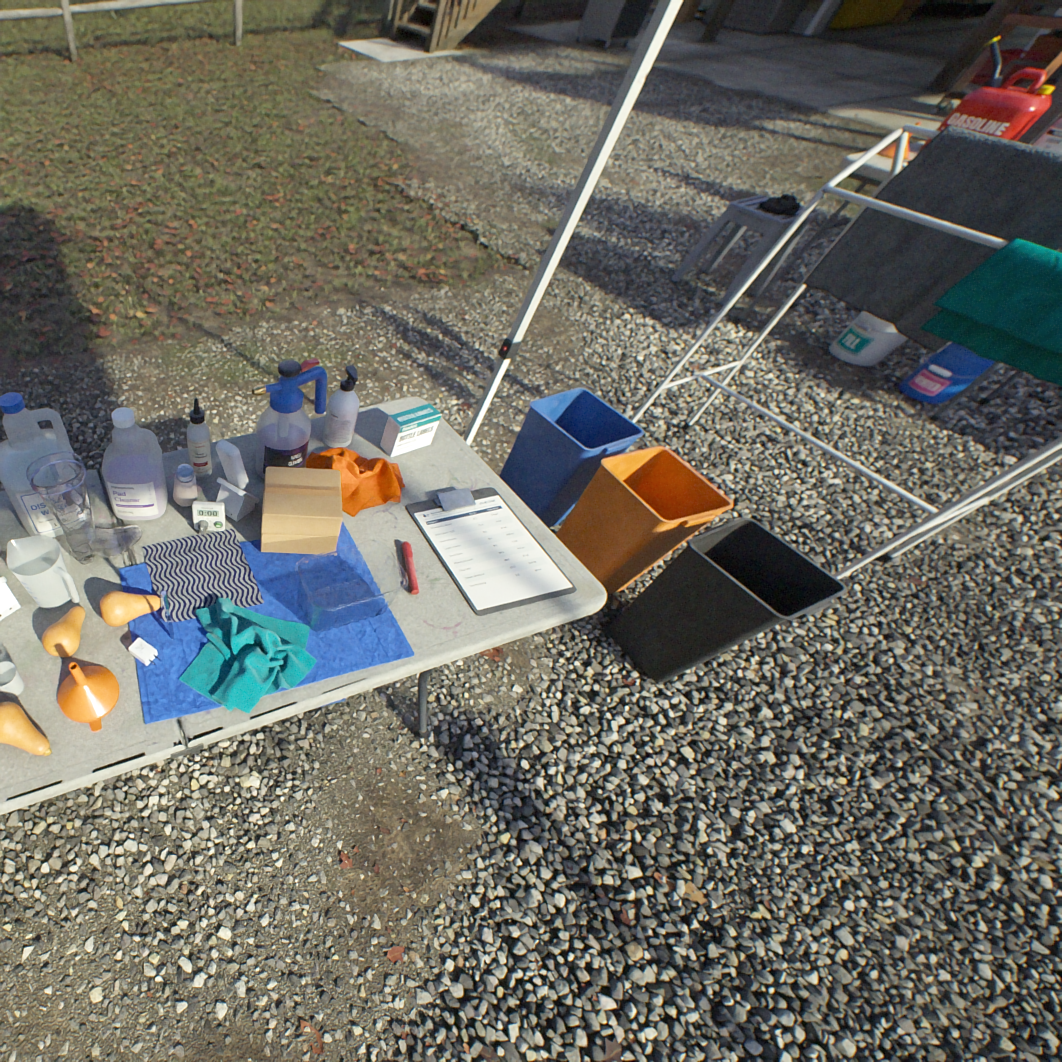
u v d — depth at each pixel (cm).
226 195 435.1
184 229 395.7
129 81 665.3
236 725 85.8
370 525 110.8
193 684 89.2
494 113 550.8
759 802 148.3
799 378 267.6
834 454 180.7
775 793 151.0
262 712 86.8
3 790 80.1
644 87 602.8
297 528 99.3
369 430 129.3
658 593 156.7
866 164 233.1
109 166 476.9
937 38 724.5
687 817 146.3
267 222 397.0
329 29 840.3
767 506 216.1
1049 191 128.6
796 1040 118.8
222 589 101.0
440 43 718.7
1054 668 171.0
